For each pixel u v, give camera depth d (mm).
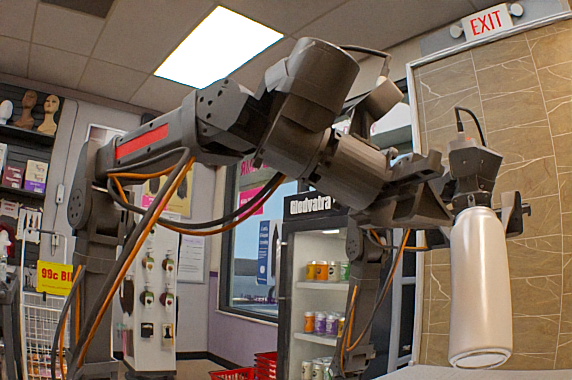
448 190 573
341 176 309
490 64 1058
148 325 2644
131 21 2294
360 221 379
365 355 763
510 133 984
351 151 310
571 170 809
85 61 2760
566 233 796
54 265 1736
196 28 2443
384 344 1675
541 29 903
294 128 297
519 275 890
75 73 2943
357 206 330
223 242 3983
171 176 310
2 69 2642
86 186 424
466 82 1128
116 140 432
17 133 2710
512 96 988
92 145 449
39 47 2424
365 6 2157
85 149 445
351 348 681
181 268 3860
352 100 2857
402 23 2287
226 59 2880
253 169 3891
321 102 294
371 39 2520
